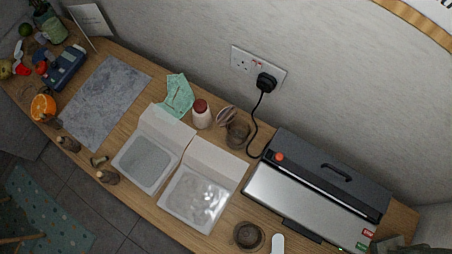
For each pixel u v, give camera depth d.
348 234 0.520
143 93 0.764
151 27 0.695
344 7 0.307
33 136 1.426
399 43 0.293
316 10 0.343
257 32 0.471
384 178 0.651
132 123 0.727
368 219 0.532
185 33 0.625
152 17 0.640
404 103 0.378
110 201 1.439
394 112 0.414
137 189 0.654
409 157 0.491
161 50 0.799
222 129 0.713
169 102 0.746
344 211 0.542
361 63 0.375
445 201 0.518
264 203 0.561
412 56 0.294
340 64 0.410
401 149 0.489
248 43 0.519
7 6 0.847
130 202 0.640
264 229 0.607
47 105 0.677
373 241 0.564
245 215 0.623
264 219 0.617
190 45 0.666
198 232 0.609
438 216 0.524
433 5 0.201
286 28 0.416
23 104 0.767
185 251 1.326
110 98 0.760
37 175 1.501
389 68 0.343
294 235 0.598
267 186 0.574
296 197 0.561
